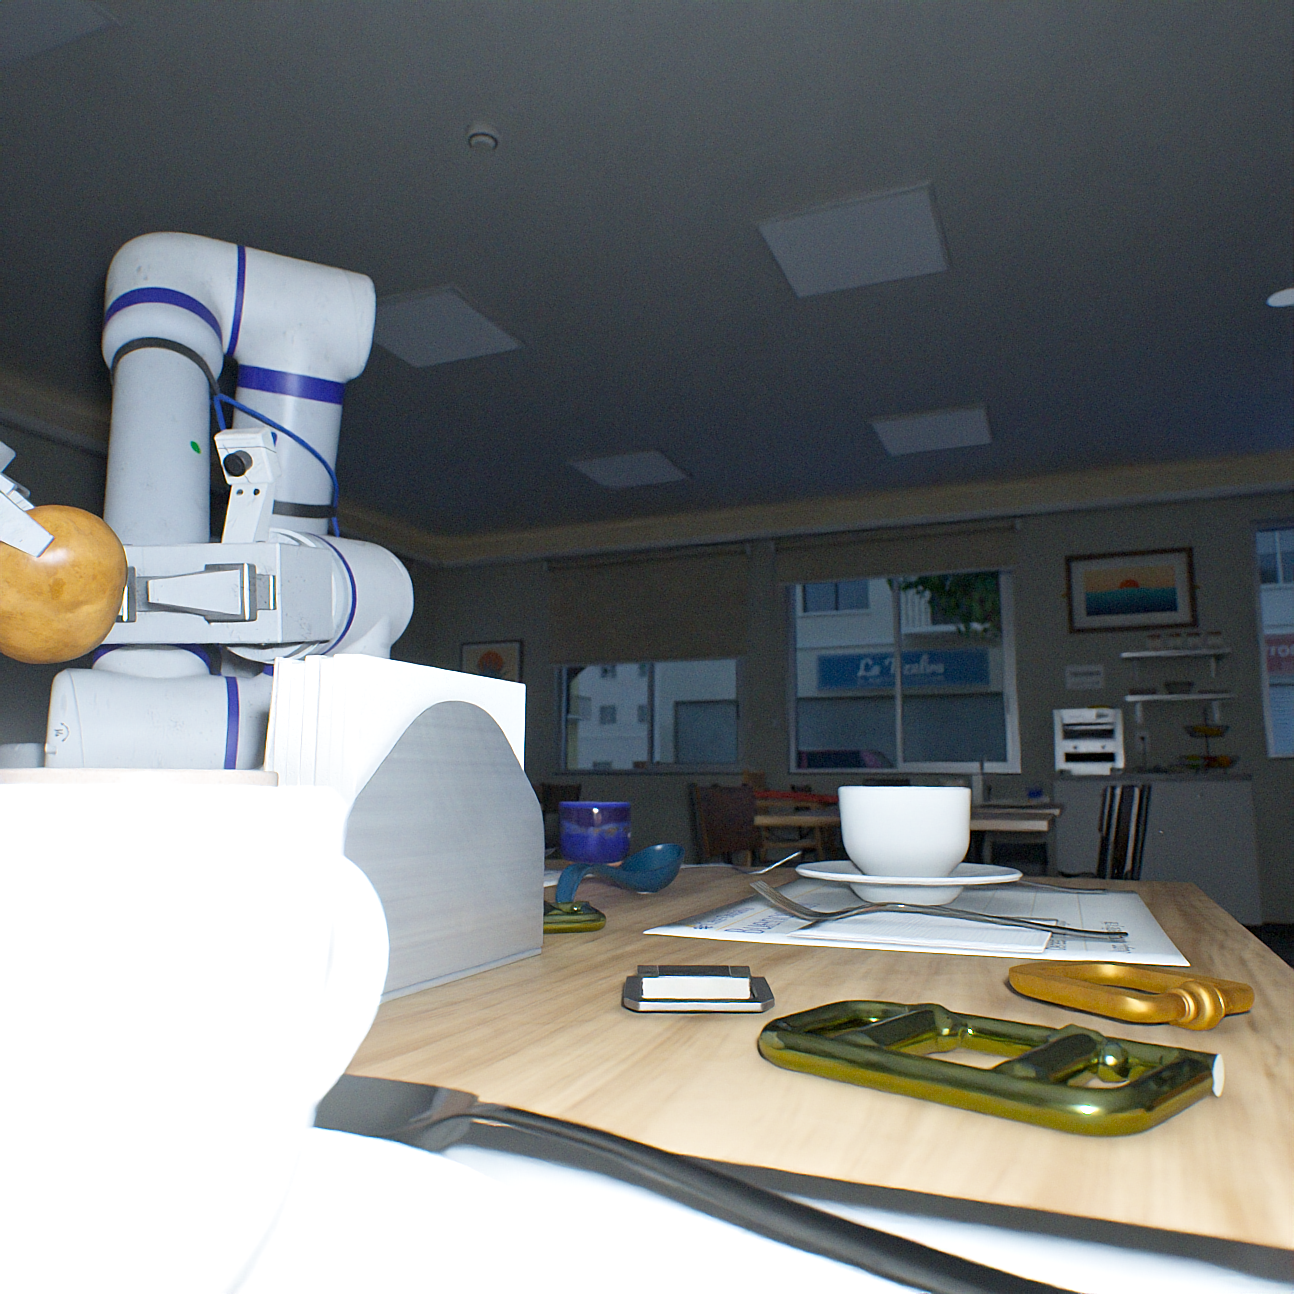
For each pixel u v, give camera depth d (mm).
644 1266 162
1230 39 2659
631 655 7526
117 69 2788
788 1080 268
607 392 5075
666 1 2539
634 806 7411
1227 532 6146
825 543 7037
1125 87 2844
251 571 626
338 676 369
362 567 803
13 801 73
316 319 1129
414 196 3388
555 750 7746
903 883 610
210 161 3200
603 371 4817
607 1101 249
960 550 6701
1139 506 6339
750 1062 285
